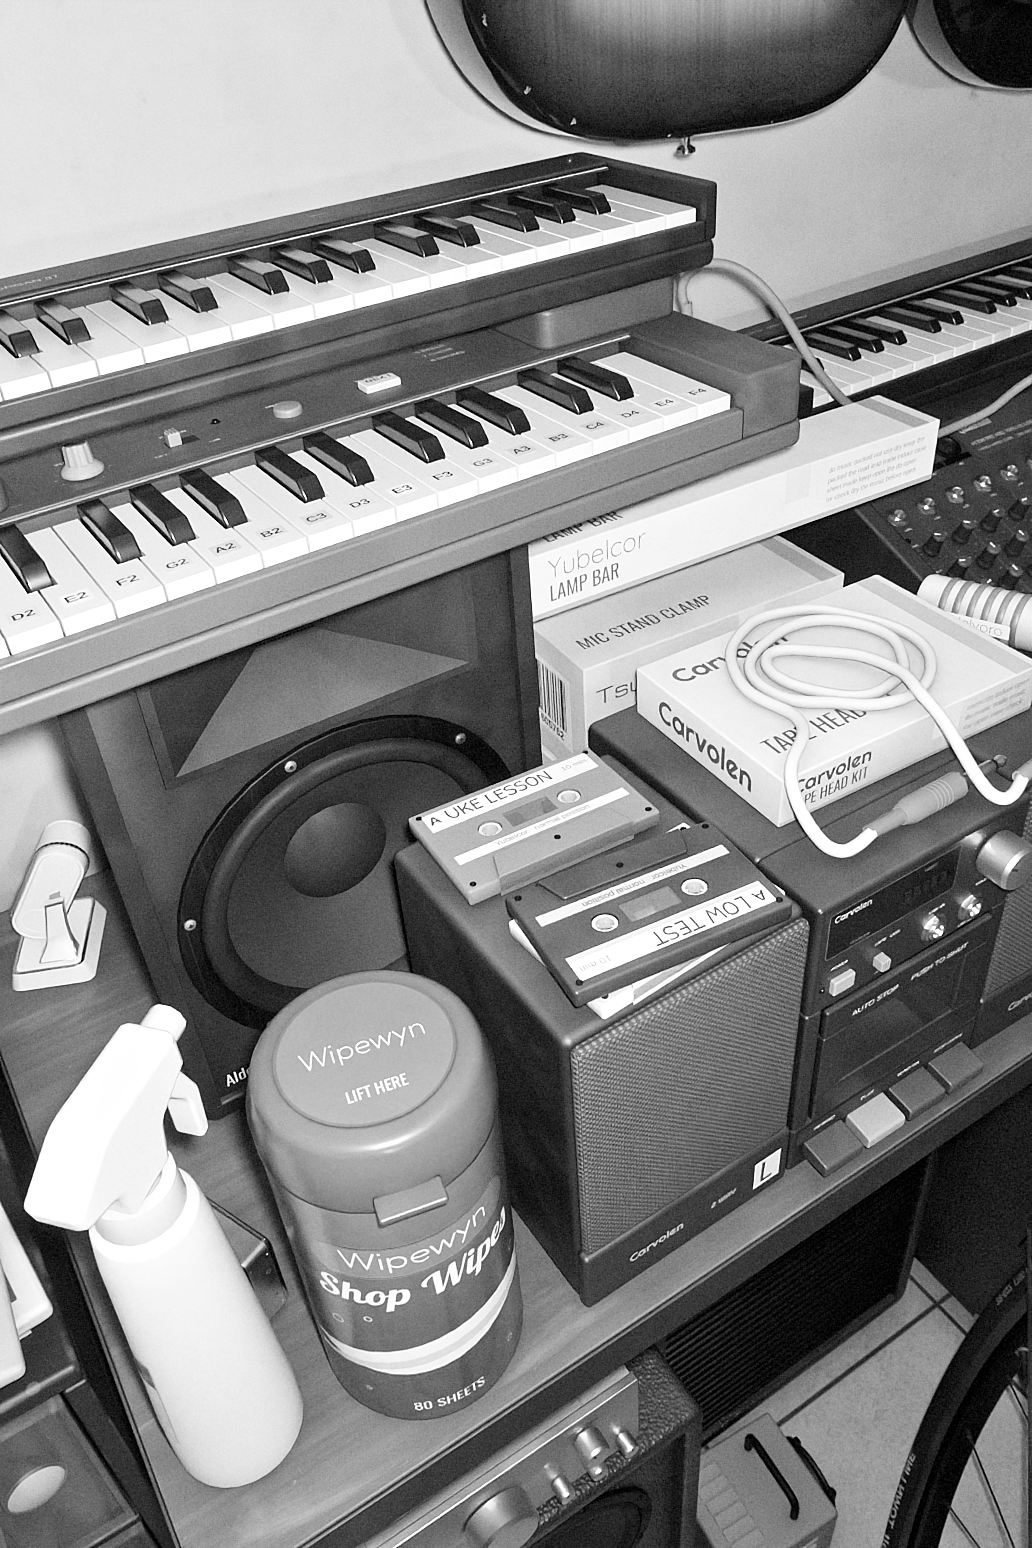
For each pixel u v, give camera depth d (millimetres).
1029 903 626
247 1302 486
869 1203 1129
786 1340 1202
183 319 497
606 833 548
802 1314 1180
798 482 681
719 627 697
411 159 758
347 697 587
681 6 659
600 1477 802
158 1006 443
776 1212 618
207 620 451
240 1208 642
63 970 774
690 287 922
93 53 639
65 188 663
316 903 681
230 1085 674
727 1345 1118
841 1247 1156
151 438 530
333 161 733
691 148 724
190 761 555
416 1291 478
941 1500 1048
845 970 551
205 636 453
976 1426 1045
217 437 526
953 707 580
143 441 528
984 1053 687
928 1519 1047
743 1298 1080
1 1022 758
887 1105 638
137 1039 428
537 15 620
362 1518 525
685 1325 1037
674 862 516
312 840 648
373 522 479
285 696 580
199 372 483
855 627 634
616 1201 542
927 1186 1178
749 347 569
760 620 642
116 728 525
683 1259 602
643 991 480
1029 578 824
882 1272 1251
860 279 1010
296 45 690
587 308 583
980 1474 1186
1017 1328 1015
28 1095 711
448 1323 500
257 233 557
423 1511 734
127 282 525
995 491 869
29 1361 563
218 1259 460
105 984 778
